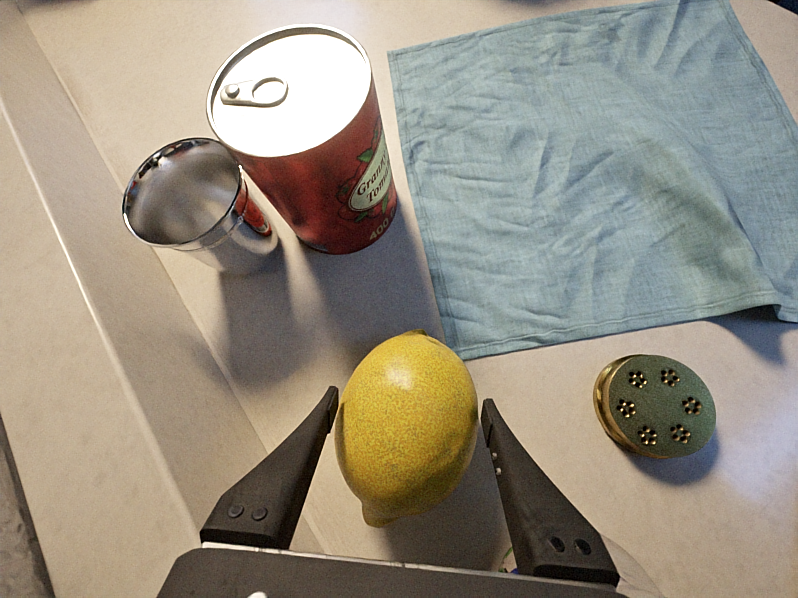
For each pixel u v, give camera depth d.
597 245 0.241
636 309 0.225
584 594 0.088
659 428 0.190
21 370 0.167
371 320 0.246
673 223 0.234
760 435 0.197
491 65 0.301
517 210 0.256
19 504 0.147
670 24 0.290
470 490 0.207
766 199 0.233
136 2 0.398
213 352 0.254
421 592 0.087
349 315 0.250
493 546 0.197
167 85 0.348
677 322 0.220
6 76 0.264
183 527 0.137
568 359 0.222
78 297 0.176
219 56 0.351
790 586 0.175
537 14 0.314
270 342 0.251
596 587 0.097
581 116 0.273
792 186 0.234
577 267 0.238
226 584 0.087
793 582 0.176
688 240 0.227
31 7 0.423
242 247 0.229
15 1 0.432
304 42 0.187
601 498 0.197
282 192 0.190
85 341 0.168
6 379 0.167
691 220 0.226
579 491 0.200
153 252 0.283
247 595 0.085
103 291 0.189
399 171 0.282
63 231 0.194
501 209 0.258
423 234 0.260
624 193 0.250
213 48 0.356
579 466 0.203
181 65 0.355
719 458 0.196
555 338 0.226
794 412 0.198
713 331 0.216
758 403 0.201
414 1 0.340
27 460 0.153
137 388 0.162
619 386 0.199
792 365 0.205
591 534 0.107
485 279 0.244
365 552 0.204
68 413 0.157
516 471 0.129
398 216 0.269
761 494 0.188
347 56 0.180
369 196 0.216
